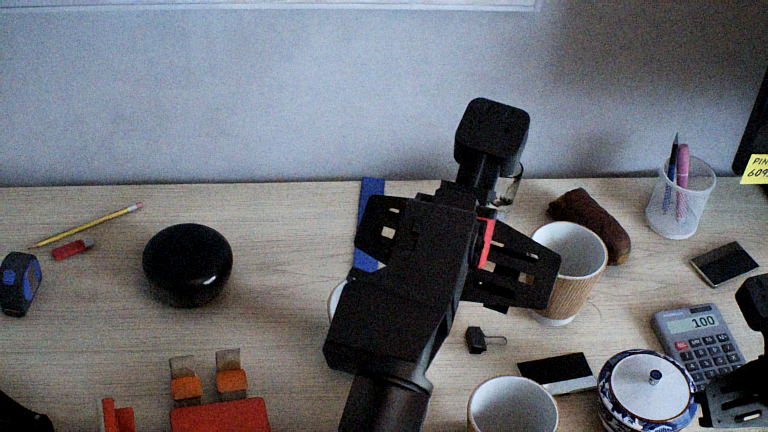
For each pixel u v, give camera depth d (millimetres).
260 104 1427
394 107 1458
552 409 1121
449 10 1349
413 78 1424
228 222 1428
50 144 1433
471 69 1424
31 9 1237
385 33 1364
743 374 930
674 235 1472
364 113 1460
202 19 1315
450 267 615
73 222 1402
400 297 609
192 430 1121
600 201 1524
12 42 1302
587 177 1601
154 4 1257
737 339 1350
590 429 1229
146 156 1470
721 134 1566
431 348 627
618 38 1411
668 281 1417
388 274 617
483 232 641
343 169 1532
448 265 616
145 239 1392
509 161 717
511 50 1407
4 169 1455
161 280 1267
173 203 1445
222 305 1321
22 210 1410
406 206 641
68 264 1347
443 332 635
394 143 1507
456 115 1481
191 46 1343
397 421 581
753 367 934
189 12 1305
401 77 1421
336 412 1219
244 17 1321
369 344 597
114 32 1312
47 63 1333
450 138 1512
